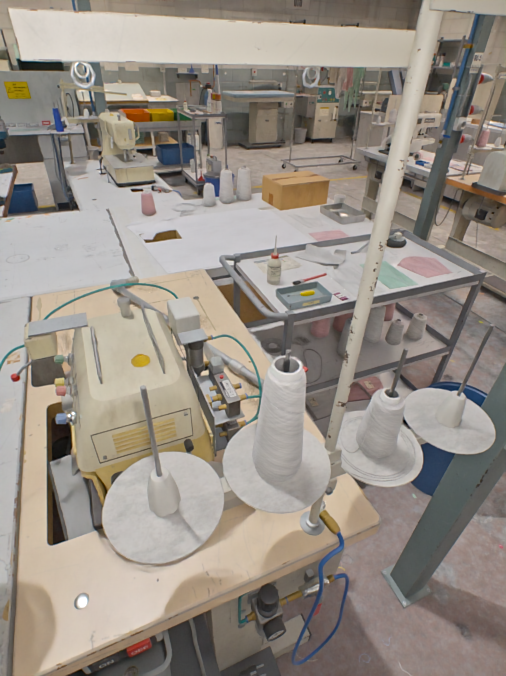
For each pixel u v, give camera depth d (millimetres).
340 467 563
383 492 1591
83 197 2184
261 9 6614
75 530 743
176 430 568
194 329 705
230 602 729
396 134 309
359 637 1192
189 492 477
